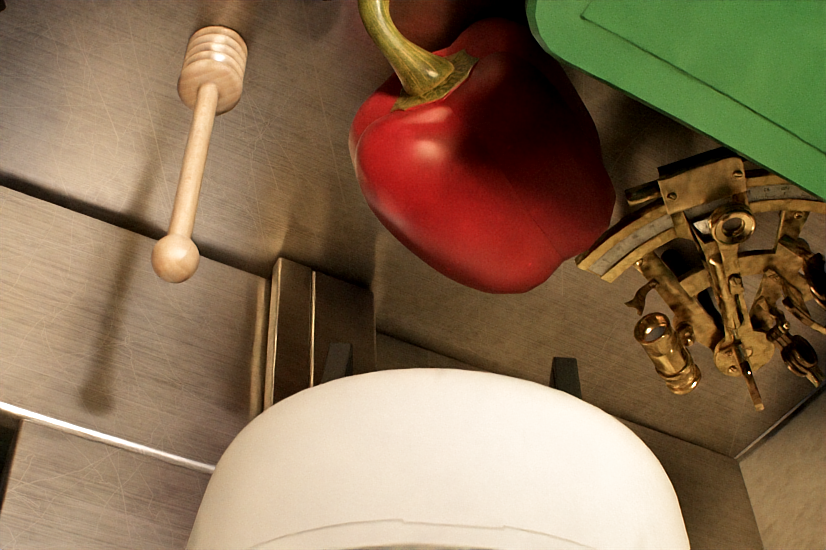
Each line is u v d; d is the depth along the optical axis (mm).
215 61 296
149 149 347
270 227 377
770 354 397
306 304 374
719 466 483
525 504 122
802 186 225
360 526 100
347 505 122
